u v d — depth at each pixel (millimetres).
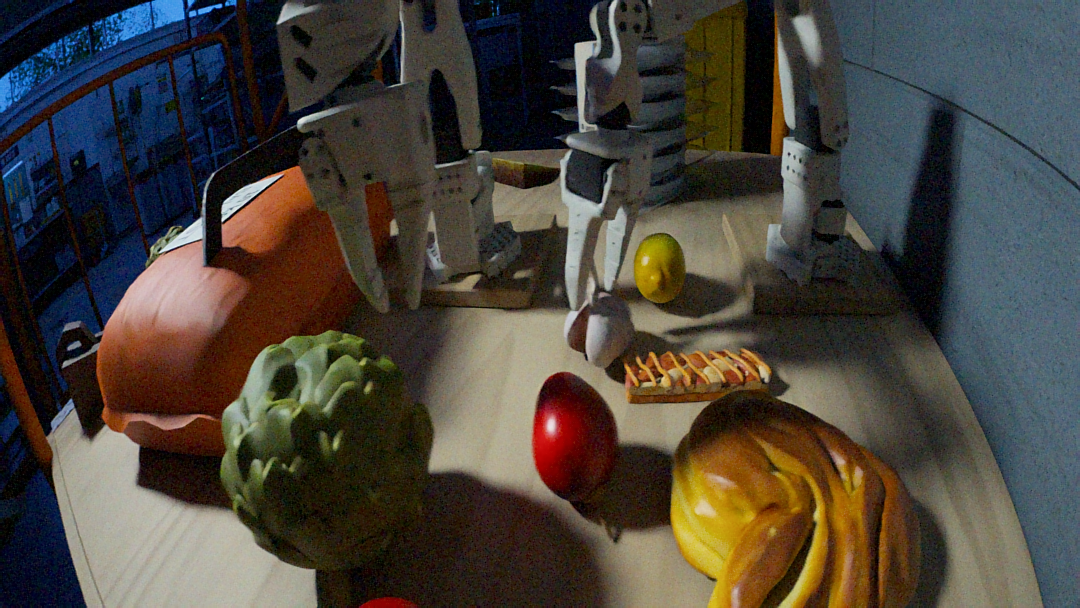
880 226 408
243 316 250
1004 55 148
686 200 571
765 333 326
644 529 214
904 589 123
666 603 179
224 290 251
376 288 229
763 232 430
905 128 331
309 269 331
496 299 403
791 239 335
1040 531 100
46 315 2583
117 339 227
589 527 220
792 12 264
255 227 311
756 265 378
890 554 126
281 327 281
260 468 143
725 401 214
